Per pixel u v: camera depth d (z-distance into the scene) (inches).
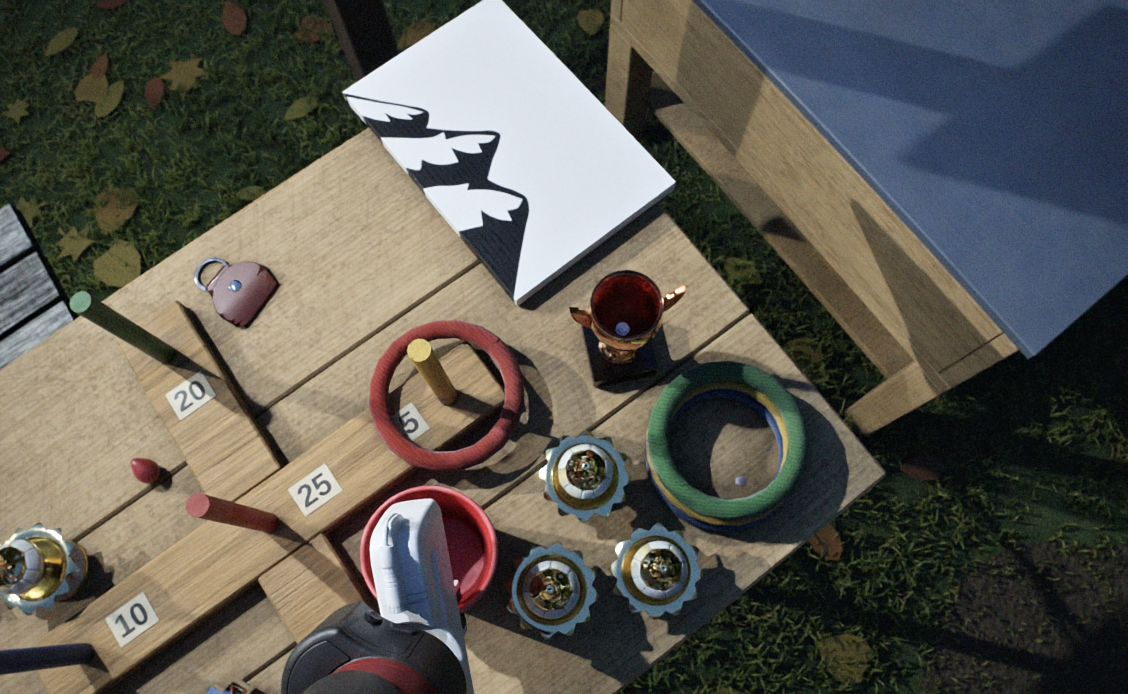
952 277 39.41
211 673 27.96
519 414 29.23
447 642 21.57
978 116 41.08
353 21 48.58
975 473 59.28
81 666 27.23
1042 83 41.64
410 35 69.85
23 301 45.29
